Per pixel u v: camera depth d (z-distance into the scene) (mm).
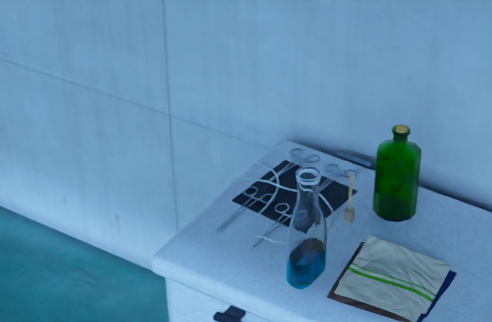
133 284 2865
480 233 2107
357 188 2198
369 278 1966
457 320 1920
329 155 2285
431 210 2155
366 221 2119
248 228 2088
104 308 2791
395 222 2121
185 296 2044
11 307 2779
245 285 1965
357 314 1921
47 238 2994
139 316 2774
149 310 2793
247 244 2052
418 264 2001
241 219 2108
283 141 2315
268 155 2273
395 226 2111
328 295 1950
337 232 2090
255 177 2213
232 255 2026
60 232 3016
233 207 2135
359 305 1931
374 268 1988
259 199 2144
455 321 1918
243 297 1948
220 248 2040
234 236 2068
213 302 2011
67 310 2780
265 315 1938
